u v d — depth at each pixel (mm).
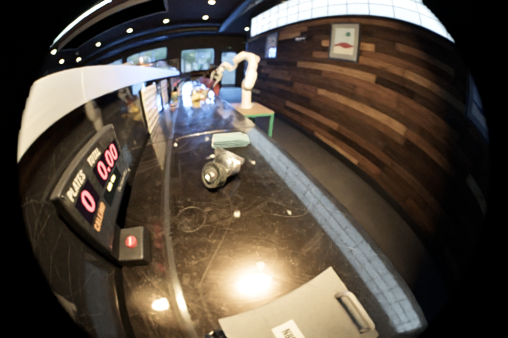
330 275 184
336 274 187
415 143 829
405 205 1003
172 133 587
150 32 2692
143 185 327
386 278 152
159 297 135
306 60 1871
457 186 342
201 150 480
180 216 273
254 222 280
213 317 130
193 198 315
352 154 1660
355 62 1159
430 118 591
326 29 1267
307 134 2376
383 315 86
